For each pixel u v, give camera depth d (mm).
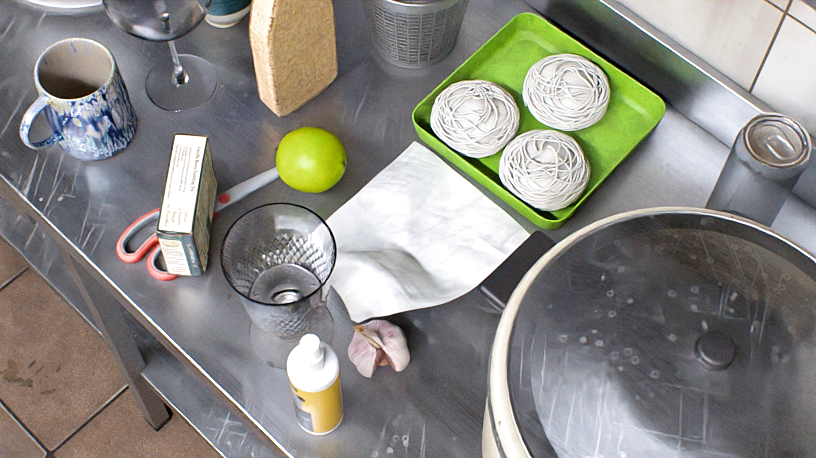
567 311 901
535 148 1189
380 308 1103
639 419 844
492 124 1211
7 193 1338
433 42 1309
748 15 1110
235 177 1222
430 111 1254
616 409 851
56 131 1196
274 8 1102
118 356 1664
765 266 920
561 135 1207
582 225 1195
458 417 1094
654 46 1220
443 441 1082
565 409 862
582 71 1245
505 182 1192
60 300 2042
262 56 1160
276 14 1109
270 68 1169
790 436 841
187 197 1095
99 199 1208
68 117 1162
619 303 893
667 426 840
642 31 1219
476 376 1114
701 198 1210
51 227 1195
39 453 1907
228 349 1127
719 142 1244
